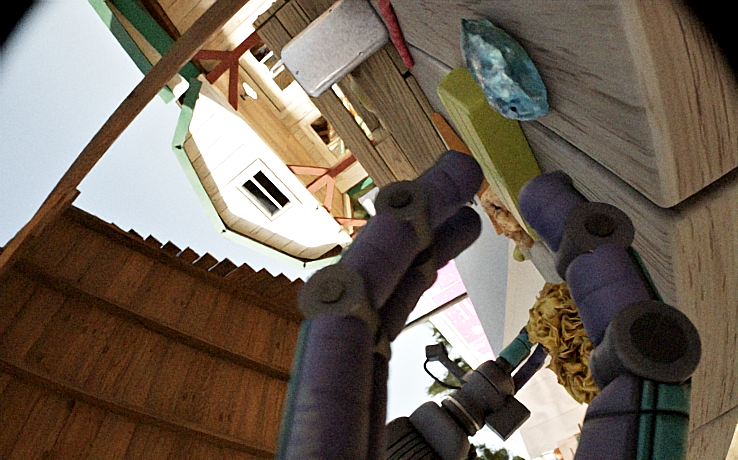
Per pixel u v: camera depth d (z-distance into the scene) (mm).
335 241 4640
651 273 101
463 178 71
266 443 2894
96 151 2071
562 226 68
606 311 57
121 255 3106
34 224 2115
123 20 2975
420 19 201
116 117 1966
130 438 2288
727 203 74
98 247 3001
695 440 160
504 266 606
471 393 295
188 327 3108
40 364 2184
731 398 137
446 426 279
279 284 3665
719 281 90
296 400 53
